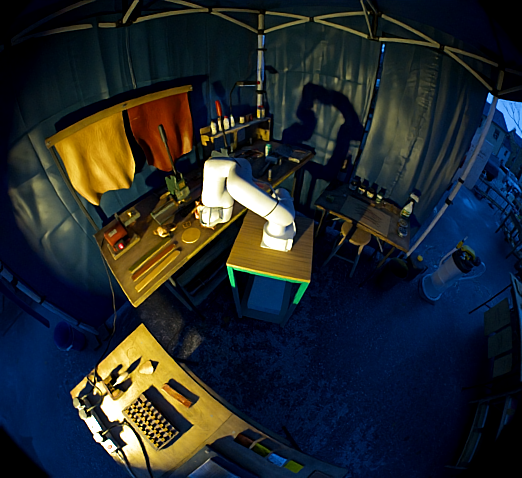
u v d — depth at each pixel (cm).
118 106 66.4
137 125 82.2
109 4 27.5
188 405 45.0
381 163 130.3
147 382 49.4
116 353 55.0
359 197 137.7
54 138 46.6
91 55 42.1
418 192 119.4
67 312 87.6
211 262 149.1
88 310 105.9
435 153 92.4
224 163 58.0
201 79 105.4
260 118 155.3
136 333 62.9
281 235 81.6
